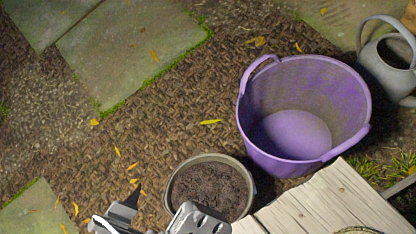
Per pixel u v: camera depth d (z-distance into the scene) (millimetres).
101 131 1780
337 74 1165
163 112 1663
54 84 1960
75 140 1834
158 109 1676
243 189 1260
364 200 602
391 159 1260
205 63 1623
